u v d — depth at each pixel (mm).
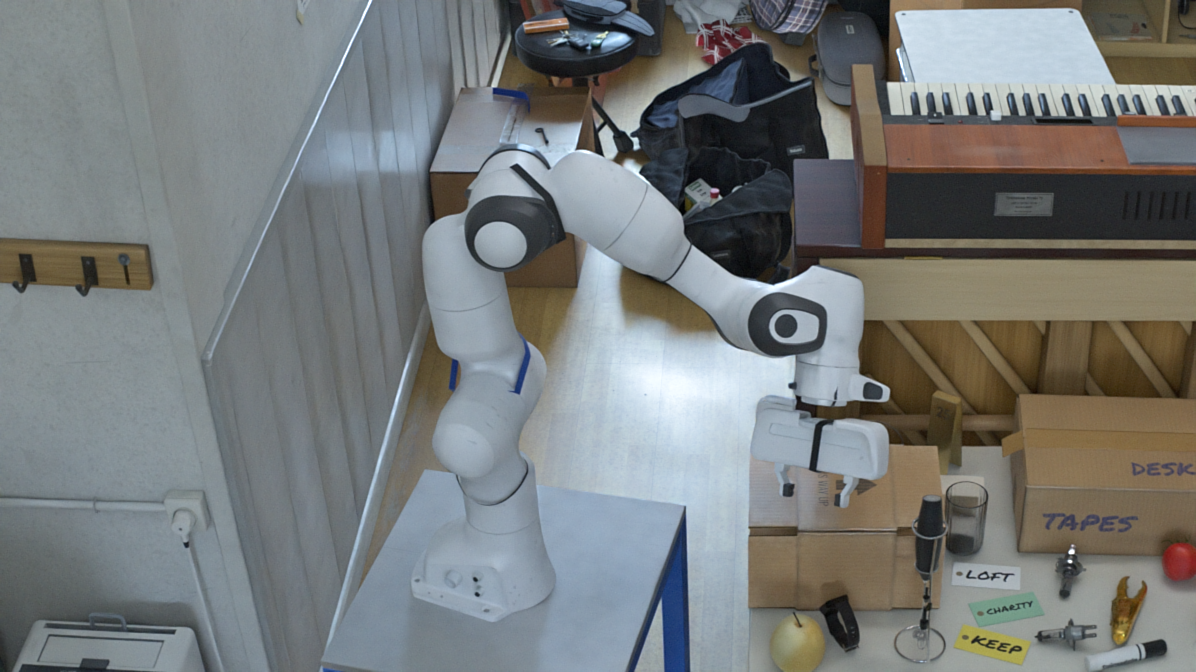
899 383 2968
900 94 2954
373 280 4007
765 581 2574
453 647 2611
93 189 2613
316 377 3496
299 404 3367
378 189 4053
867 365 2953
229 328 2910
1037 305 2793
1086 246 2701
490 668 2571
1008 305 2798
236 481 2914
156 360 2784
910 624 2570
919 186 2667
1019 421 2747
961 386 2961
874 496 2566
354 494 3819
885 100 2932
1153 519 2609
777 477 2490
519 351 2490
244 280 2965
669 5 6217
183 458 2894
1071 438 2691
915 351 2908
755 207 4665
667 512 2841
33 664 2940
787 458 2471
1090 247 2701
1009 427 2937
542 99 4886
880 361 2947
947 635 2545
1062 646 2508
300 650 3358
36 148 2580
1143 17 5839
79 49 2480
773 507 2560
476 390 2479
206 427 2836
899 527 2509
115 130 2552
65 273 2675
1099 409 2749
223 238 2929
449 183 4592
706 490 4011
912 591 2563
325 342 3568
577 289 4728
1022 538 2663
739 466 4076
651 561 2746
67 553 3043
